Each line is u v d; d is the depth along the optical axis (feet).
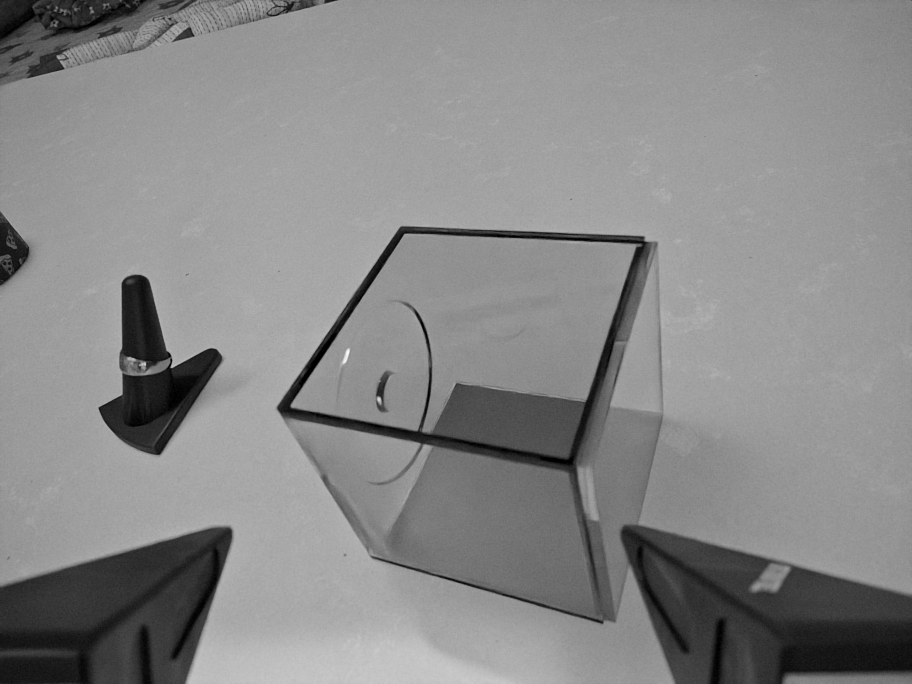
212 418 0.939
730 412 0.749
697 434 0.739
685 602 0.344
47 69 3.722
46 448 0.976
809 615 0.273
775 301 0.849
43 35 5.234
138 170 1.614
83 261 1.354
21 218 1.575
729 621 0.296
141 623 0.287
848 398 0.727
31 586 0.304
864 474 0.662
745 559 0.362
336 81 1.722
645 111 1.255
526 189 1.162
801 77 1.211
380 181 1.302
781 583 0.317
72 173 1.699
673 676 0.358
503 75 1.512
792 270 0.880
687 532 0.663
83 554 0.821
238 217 1.333
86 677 0.241
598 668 0.594
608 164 1.158
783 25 1.368
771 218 0.961
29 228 1.526
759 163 1.060
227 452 0.886
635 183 1.100
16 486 0.934
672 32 1.466
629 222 1.031
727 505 0.673
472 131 1.358
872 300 0.814
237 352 1.030
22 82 2.423
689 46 1.400
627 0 1.651
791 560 0.621
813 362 0.770
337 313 1.040
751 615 0.279
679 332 0.850
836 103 1.127
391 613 0.675
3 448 0.998
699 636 0.327
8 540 0.866
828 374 0.754
